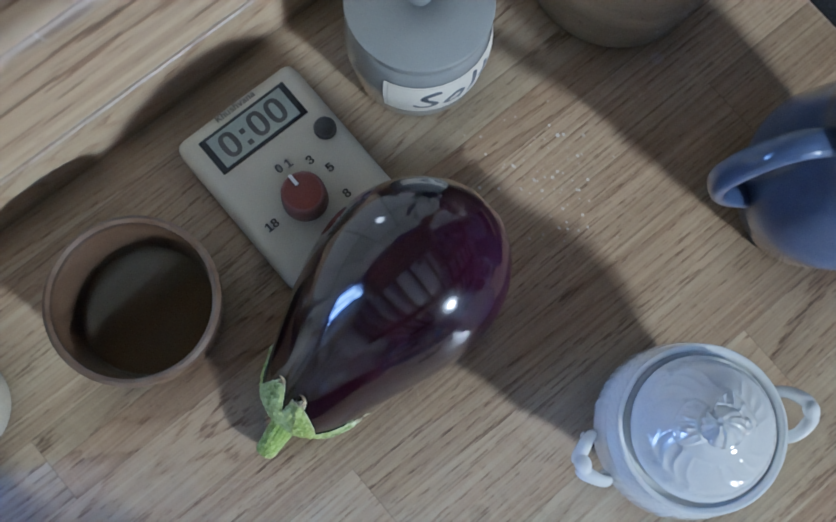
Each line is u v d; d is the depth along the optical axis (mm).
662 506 480
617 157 581
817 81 596
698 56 596
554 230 571
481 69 545
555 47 592
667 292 568
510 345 558
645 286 568
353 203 486
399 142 577
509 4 596
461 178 574
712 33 599
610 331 562
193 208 563
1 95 113
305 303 480
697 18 600
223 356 549
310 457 541
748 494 473
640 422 471
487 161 577
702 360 478
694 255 573
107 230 517
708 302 568
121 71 127
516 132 581
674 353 483
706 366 472
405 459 543
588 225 573
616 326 563
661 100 589
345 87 581
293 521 534
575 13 558
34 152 129
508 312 561
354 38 506
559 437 550
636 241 572
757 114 591
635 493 484
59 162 534
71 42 114
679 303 567
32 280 552
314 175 529
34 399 540
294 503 536
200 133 550
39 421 538
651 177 580
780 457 475
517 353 557
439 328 466
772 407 480
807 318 569
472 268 466
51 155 521
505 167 577
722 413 436
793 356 564
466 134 579
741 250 575
